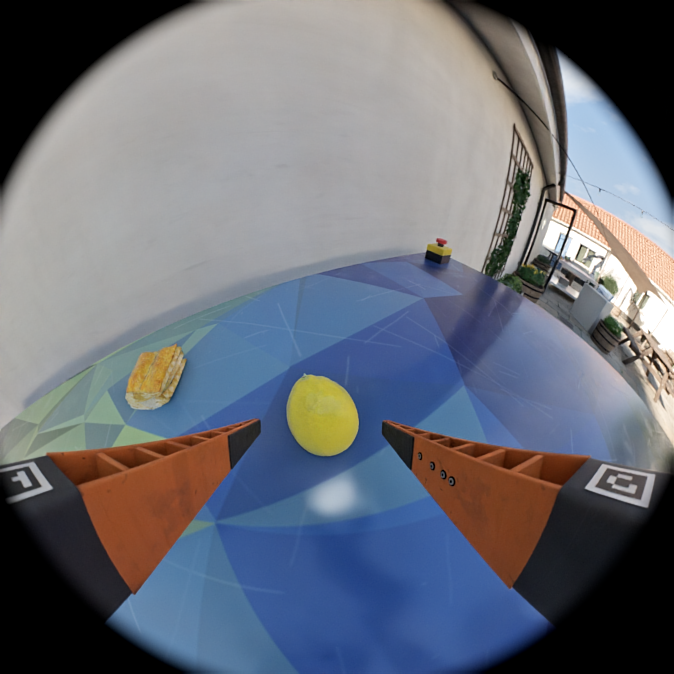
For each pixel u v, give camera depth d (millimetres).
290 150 321
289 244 486
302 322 319
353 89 246
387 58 174
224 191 314
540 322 331
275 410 201
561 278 2847
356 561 90
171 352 216
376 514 121
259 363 252
